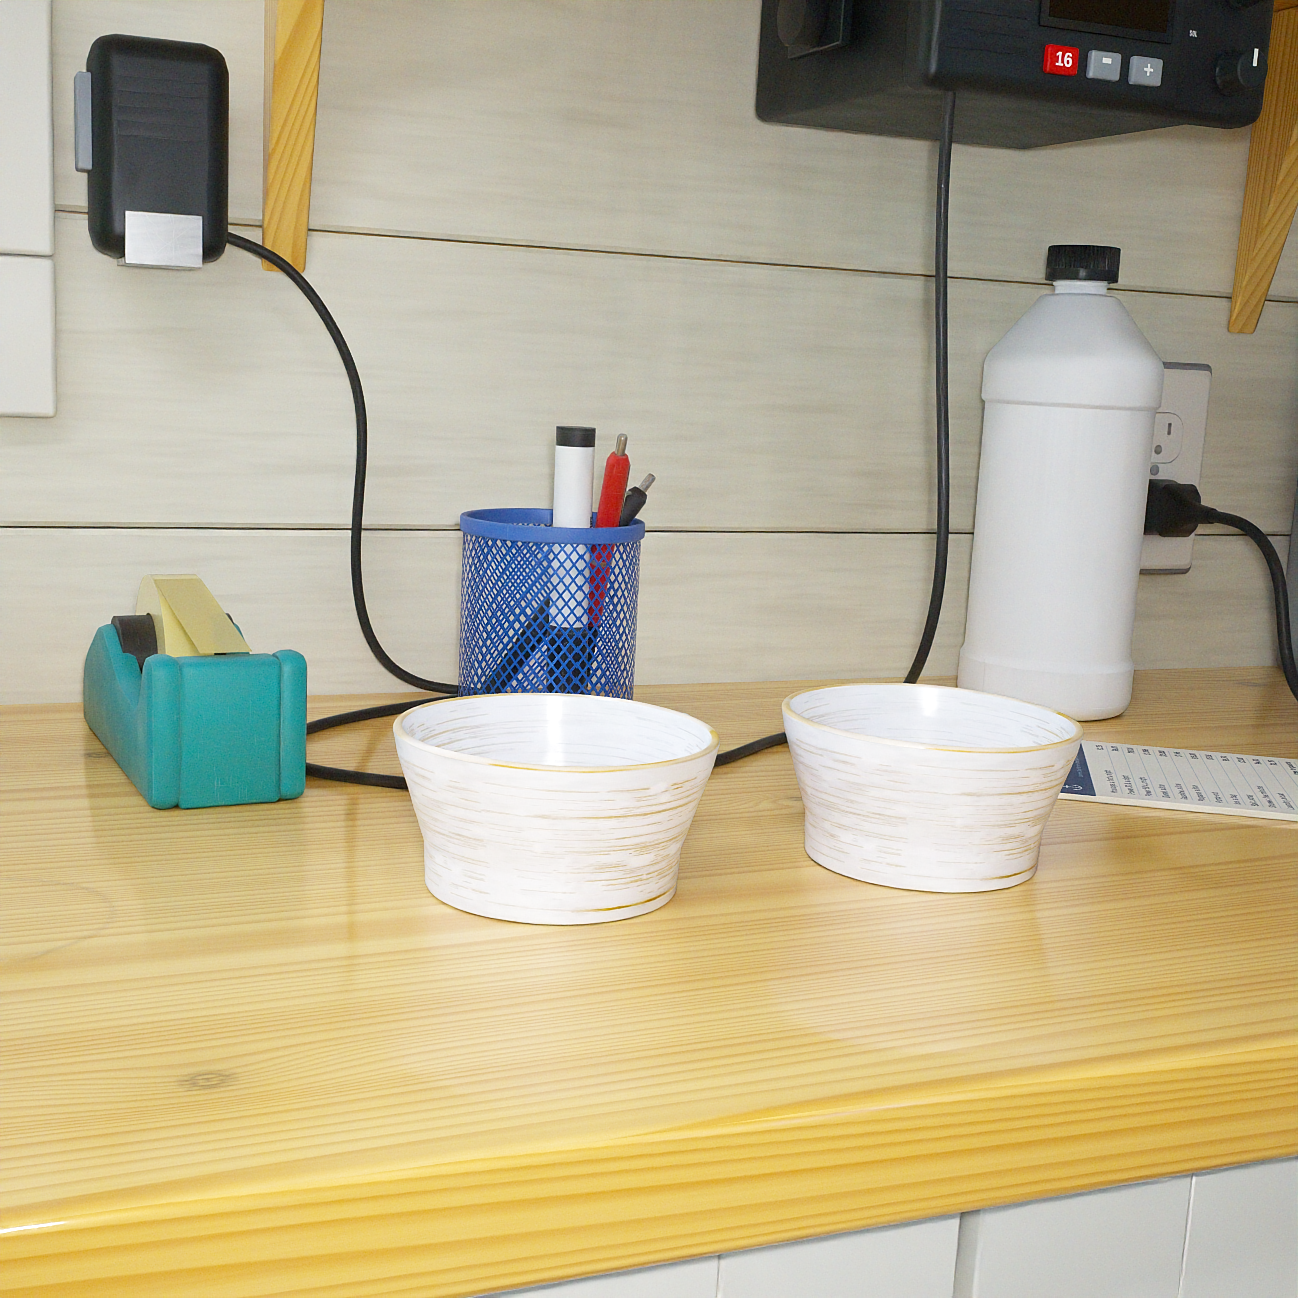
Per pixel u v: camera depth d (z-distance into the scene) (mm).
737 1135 390
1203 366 968
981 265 923
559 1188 375
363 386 808
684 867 577
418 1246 365
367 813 623
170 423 778
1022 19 677
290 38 734
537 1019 441
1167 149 955
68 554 771
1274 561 873
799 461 903
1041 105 701
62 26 731
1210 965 508
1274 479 1027
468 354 824
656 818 513
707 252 862
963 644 964
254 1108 383
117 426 769
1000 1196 423
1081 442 819
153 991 447
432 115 797
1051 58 682
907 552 939
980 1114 416
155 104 714
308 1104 386
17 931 486
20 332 736
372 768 687
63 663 779
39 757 678
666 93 838
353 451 812
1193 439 969
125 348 764
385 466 819
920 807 553
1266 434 1018
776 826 633
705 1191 390
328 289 794
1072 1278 464
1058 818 665
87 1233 336
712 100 848
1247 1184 483
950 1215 444
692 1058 422
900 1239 439
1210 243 978
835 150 878
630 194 841
